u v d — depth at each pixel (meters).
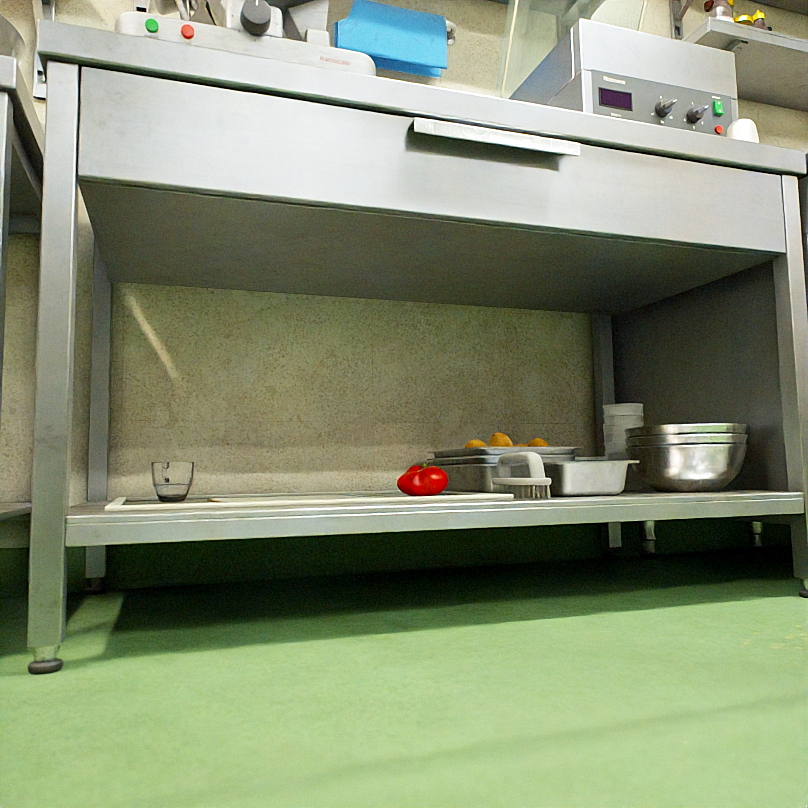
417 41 1.837
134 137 0.989
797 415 1.340
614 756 0.607
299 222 1.150
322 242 1.251
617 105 1.394
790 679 0.817
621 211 1.248
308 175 1.066
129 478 1.587
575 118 1.221
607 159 1.249
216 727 0.693
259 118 1.050
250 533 0.991
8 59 1.037
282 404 1.715
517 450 1.508
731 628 1.080
